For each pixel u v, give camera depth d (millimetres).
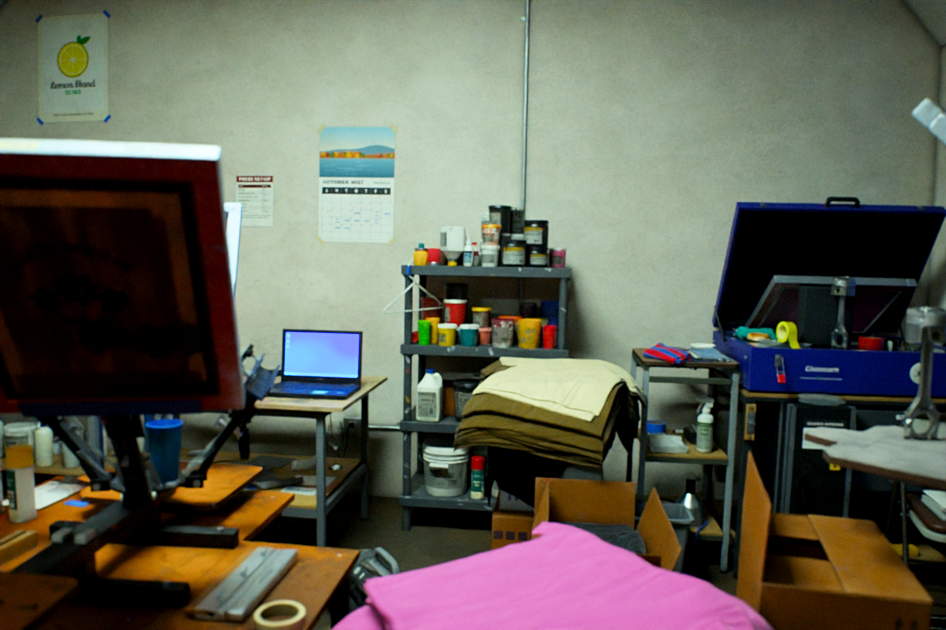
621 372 2877
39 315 1233
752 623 1165
